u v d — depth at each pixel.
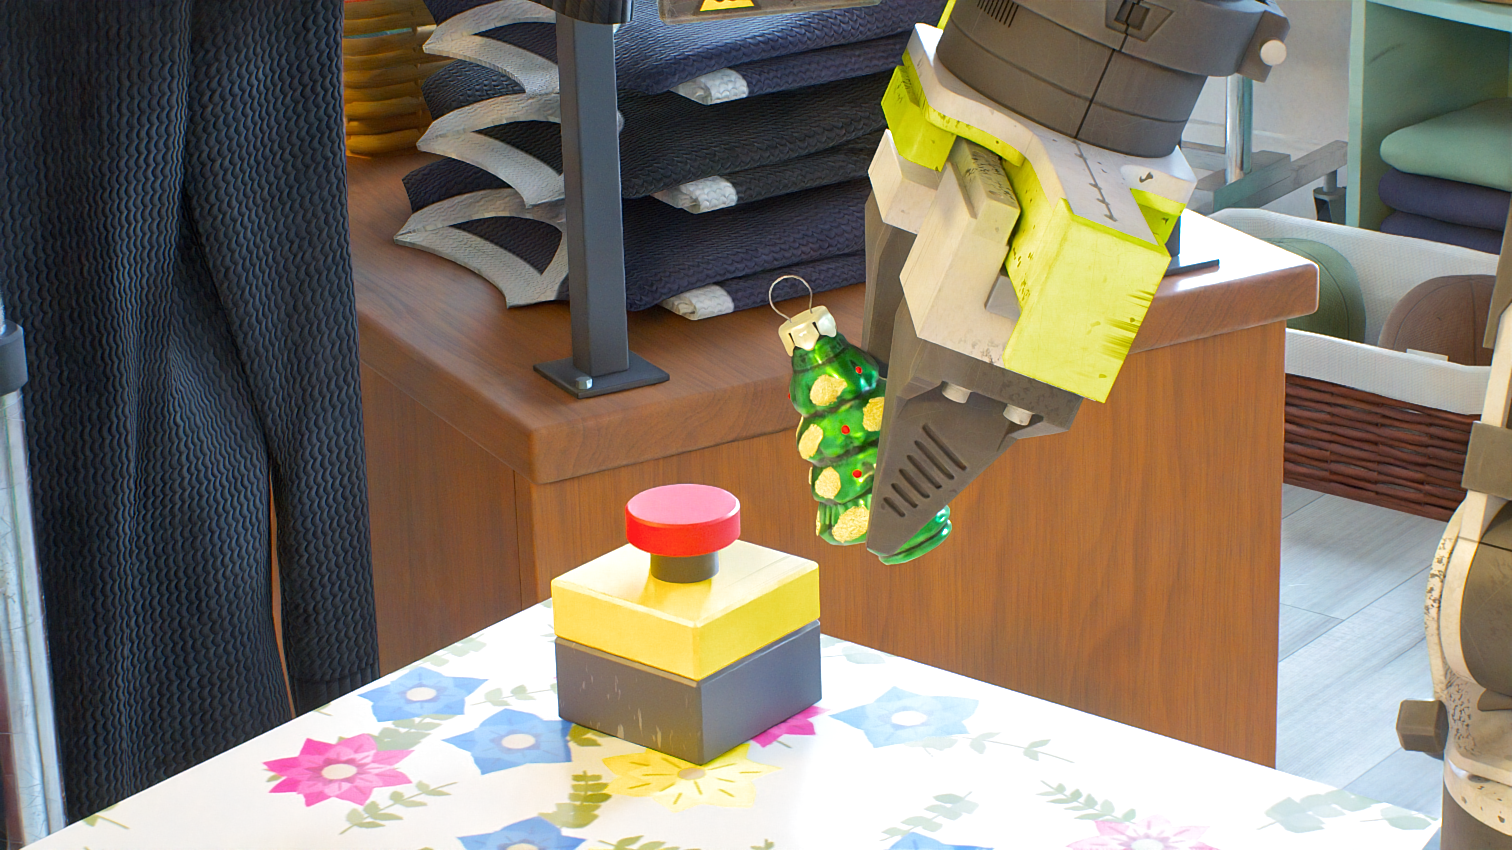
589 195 1.761
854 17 1.887
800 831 1.181
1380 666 3.250
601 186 1.763
